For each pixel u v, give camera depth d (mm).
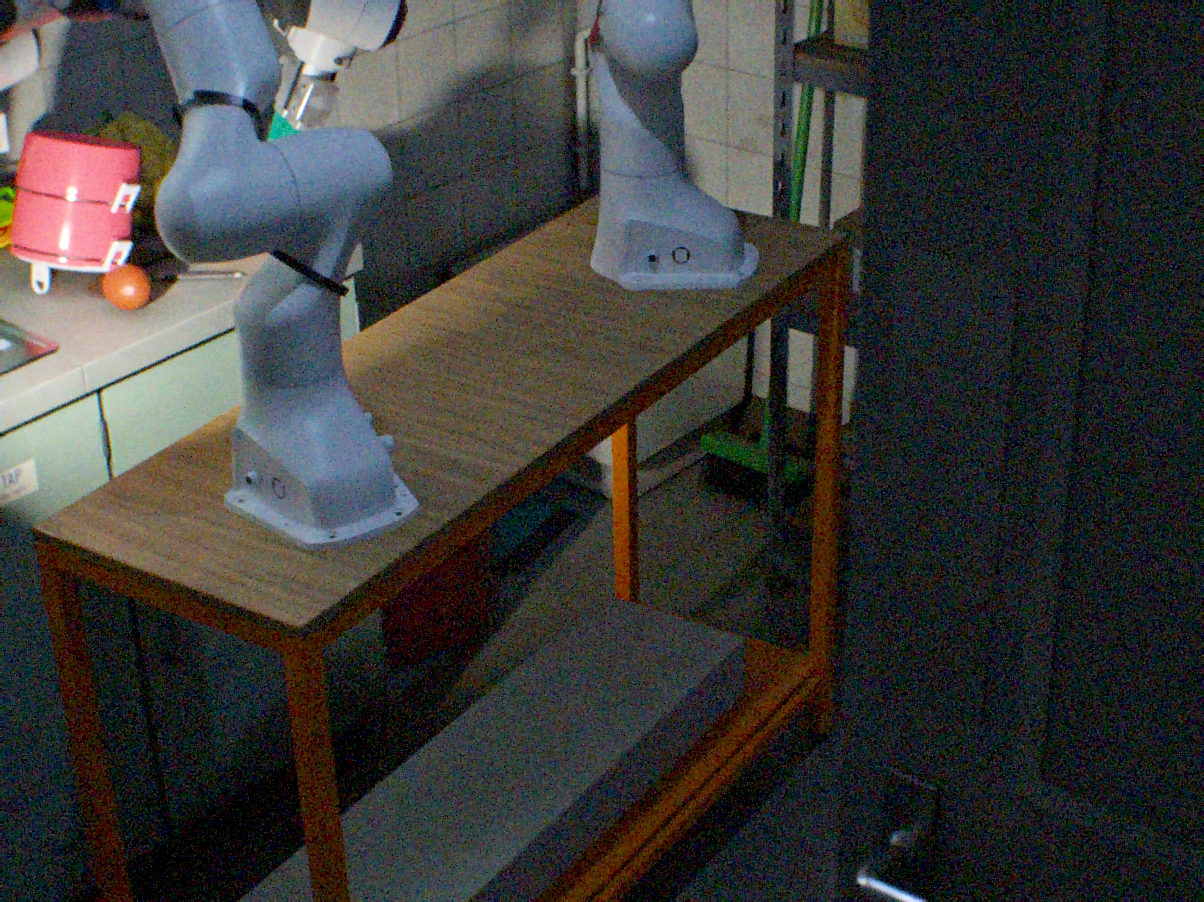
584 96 4096
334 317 2180
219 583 2102
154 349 2612
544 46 4008
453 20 3788
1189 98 1096
